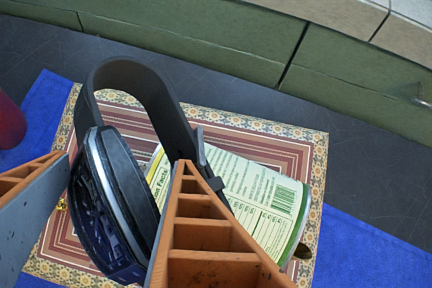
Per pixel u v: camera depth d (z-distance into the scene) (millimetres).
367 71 546
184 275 63
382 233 364
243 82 417
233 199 213
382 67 523
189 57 669
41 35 420
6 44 413
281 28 519
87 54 415
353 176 388
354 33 430
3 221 71
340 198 379
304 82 636
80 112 122
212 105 404
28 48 413
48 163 102
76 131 129
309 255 214
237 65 650
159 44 653
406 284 345
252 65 636
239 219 211
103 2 569
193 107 320
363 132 408
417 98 503
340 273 347
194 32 591
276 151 306
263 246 210
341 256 353
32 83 397
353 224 366
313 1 403
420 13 379
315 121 407
